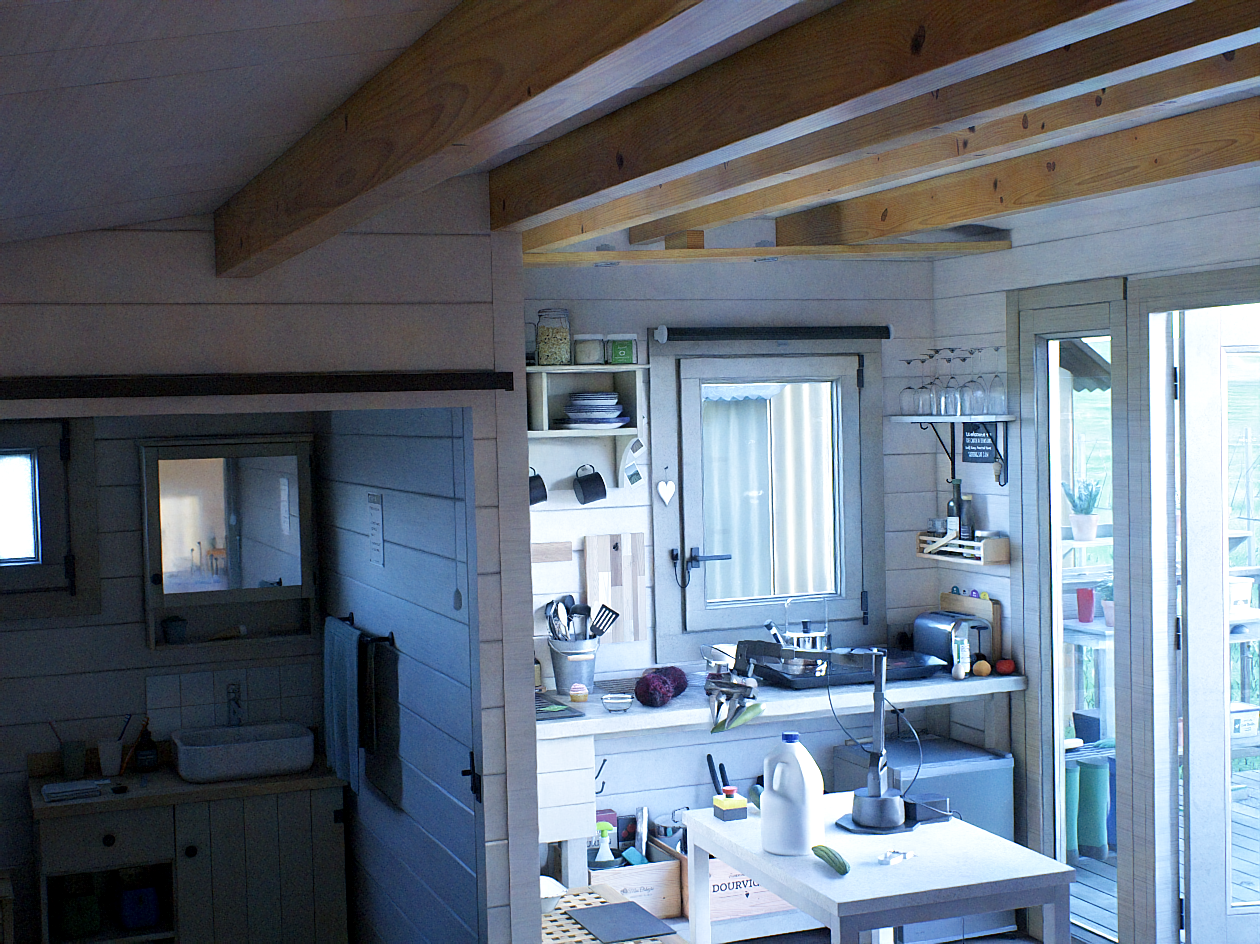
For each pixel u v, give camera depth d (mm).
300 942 4933
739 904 5416
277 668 5298
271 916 4899
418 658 4186
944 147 3872
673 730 5335
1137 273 5098
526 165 3241
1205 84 3060
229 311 3285
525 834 3549
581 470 5653
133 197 2780
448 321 3450
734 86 2369
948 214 4879
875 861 3930
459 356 3461
